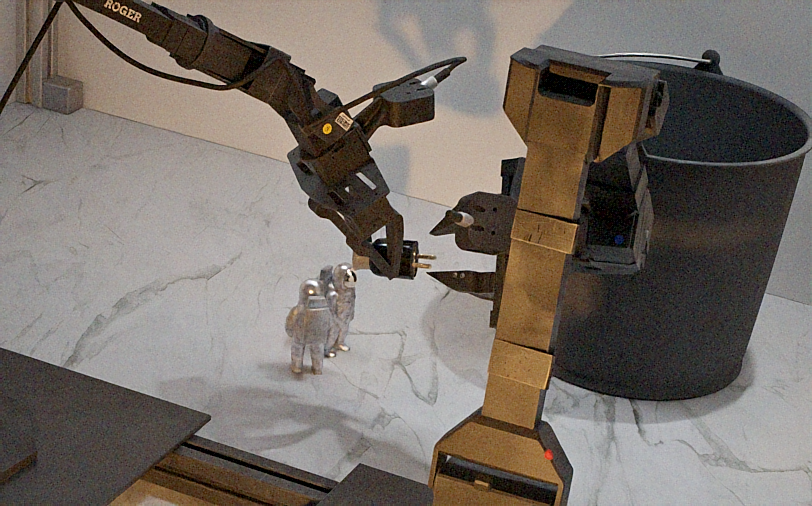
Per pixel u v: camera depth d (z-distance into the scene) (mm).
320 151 1699
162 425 1719
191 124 2450
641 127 1302
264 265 2146
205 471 1687
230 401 1867
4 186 2259
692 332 1919
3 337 1932
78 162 2346
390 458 1805
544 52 1316
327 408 1876
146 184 2309
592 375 1957
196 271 2114
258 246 2188
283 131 2399
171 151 2409
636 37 2154
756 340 2112
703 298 1898
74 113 2486
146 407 1744
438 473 1417
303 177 1751
